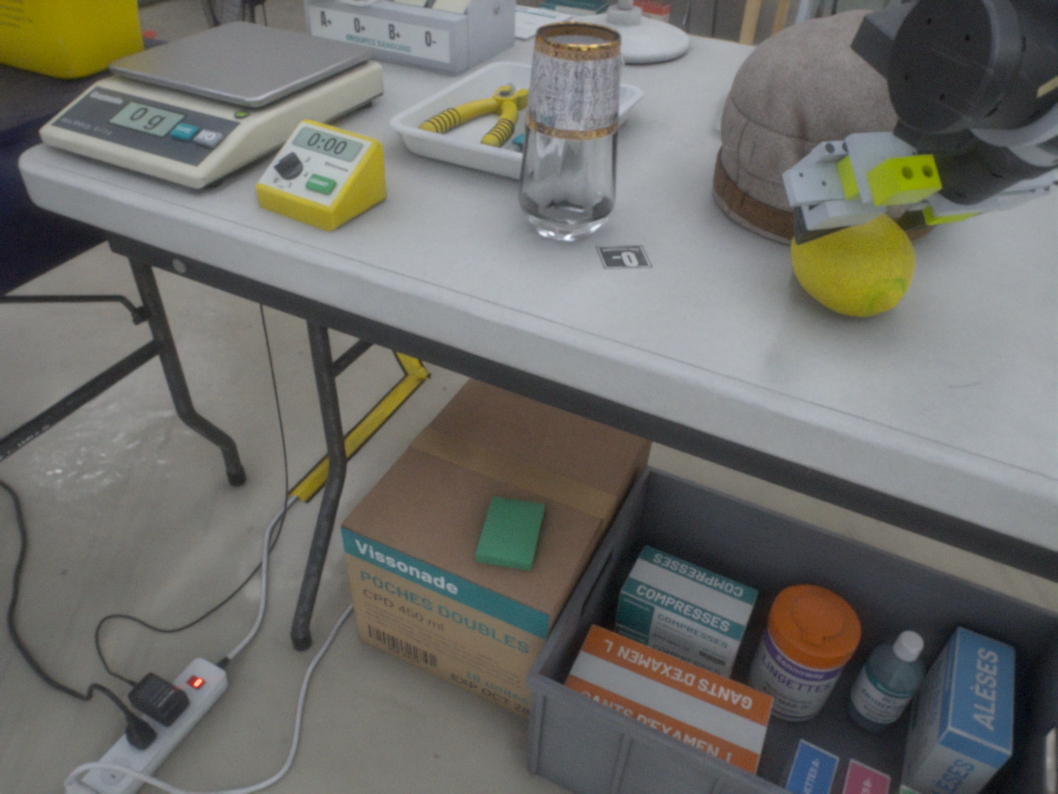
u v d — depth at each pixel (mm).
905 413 493
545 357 561
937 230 685
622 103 855
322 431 1547
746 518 1140
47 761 1038
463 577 976
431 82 923
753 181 646
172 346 1178
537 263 615
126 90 750
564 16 1148
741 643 1212
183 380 1221
